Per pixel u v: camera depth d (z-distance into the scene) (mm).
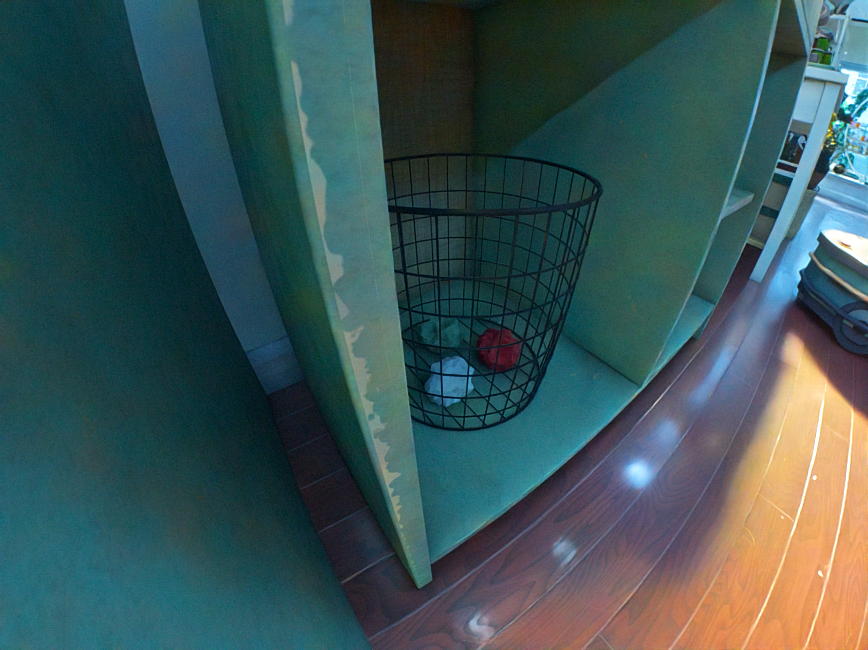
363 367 101
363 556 383
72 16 102
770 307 790
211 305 378
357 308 89
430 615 322
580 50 331
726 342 677
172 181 342
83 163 113
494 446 400
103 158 138
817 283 689
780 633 223
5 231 57
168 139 337
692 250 325
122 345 116
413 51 425
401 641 298
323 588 263
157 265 202
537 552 375
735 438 466
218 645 78
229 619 95
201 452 161
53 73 87
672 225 335
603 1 275
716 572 307
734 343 671
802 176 674
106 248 124
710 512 375
